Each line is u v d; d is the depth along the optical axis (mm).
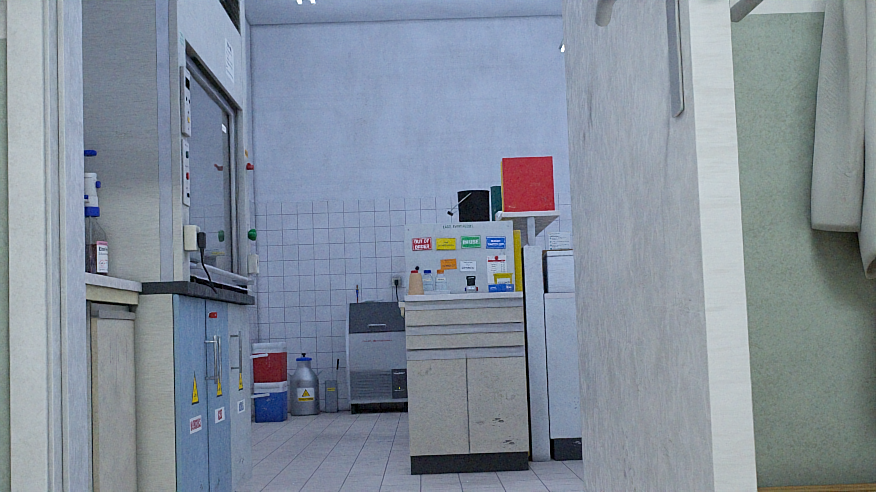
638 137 1380
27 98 2030
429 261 6308
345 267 11336
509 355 5865
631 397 1493
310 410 10751
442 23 11539
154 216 3736
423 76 11496
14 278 2006
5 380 2016
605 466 1740
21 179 2019
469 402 5848
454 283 6301
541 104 11491
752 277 2048
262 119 11442
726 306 1082
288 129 11438
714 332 1080
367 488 5421
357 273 11334
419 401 5845
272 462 6726
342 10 11108
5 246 2034
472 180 11425
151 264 3724
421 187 11413
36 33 2039
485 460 5897
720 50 1100
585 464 1968
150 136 3755
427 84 11491
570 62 1975
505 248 6315
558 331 6324
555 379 6304
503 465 5896
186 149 3816
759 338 2040
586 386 1920
